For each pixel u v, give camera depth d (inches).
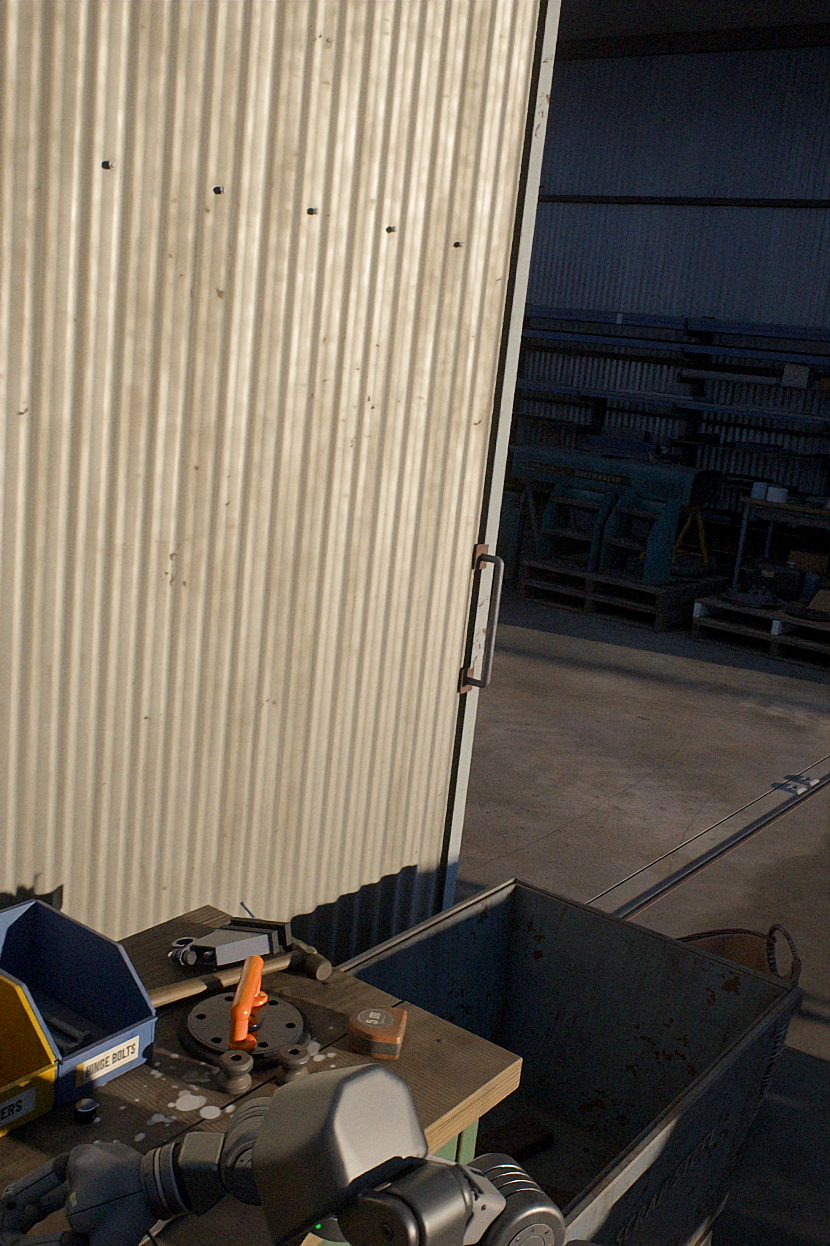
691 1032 101.18
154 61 72.94
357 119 87.51
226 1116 56.76
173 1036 62.73
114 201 72.58
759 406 467.63
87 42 68.83
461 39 94.97
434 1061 62.94
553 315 513.57
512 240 107.07
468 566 111.62
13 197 67.66
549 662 290.73
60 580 75.37
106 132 71.48
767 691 285.35
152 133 73.86
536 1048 109.99
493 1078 62.03
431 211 97.30
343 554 96.81
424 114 93.75
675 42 494.79
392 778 110.07
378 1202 26.00
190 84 75.44
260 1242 49.17
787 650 324.92
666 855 182.44
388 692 106.36
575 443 543.98
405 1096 28.11
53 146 69.13
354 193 89.17
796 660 316.92
